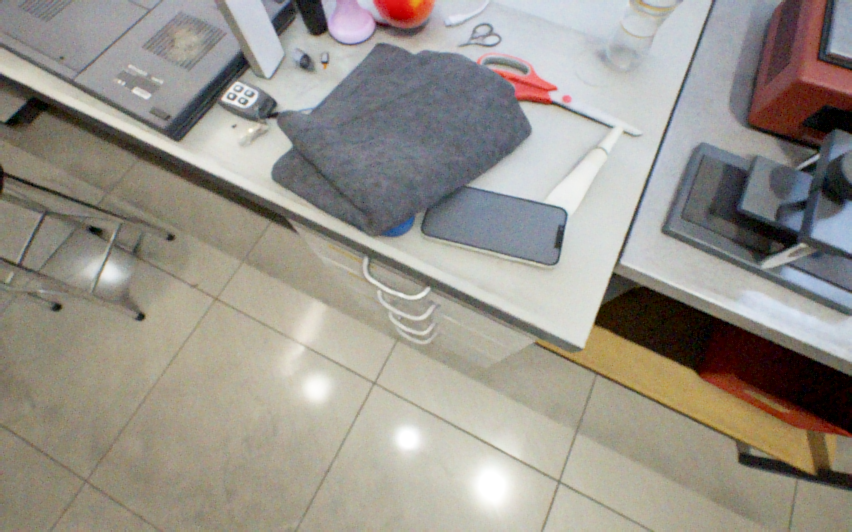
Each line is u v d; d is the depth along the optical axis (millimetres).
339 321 1135
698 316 915
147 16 438
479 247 356
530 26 463
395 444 1024
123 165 1319
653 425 1038
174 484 994
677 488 988
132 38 427
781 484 990
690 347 891
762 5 474
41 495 987
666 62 444
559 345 357
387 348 1109
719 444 1022
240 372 1087
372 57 431
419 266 361
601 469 1003
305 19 438
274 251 1211
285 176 372
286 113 370
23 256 1022
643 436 1029
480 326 575
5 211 1260
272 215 1254
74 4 445
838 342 336
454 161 356
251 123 417
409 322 902
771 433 829
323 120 378
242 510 974
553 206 368
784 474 883
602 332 903
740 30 460
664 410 1051
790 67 366
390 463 1009
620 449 1019
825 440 825
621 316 916
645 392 858
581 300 350
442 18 468
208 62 415
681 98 427
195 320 1138
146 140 410
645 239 370
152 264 1199
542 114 419
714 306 353
